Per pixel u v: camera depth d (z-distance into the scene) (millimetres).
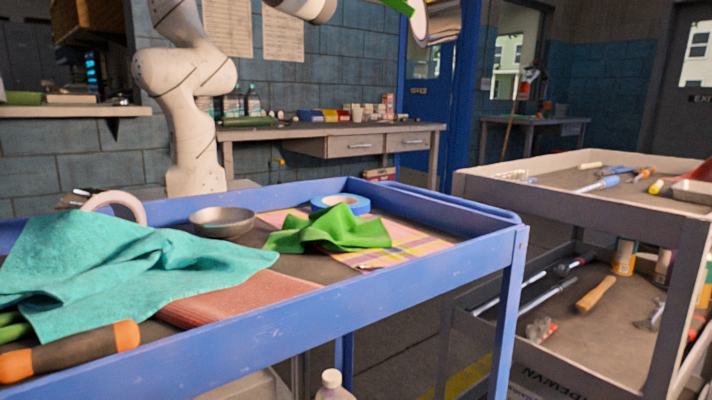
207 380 355
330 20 2981
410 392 1563
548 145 5403
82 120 2181
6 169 2031
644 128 4802
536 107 5012
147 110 2180
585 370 824
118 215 609
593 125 5232
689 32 4499
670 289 692
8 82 5197
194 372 345
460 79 4186
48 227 511
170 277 528
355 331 1951
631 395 767
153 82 948
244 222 671
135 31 2244
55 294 416
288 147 2808
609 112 5075
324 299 419
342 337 1102
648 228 706
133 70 947
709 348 1326
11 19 5422
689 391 1358
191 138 1034
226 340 358
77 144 2190
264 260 596
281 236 676
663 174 1301
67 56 4204
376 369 1687
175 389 338
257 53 2694
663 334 710
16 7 5427
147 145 2402
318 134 2366
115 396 309
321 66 3015
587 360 934
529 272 1367
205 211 729
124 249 558
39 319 410
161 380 329
